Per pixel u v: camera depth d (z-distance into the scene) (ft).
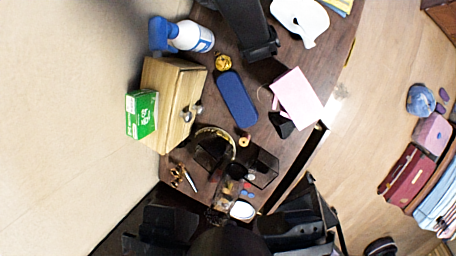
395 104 2.989
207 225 1.940
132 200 1.688
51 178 0.573
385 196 3.283
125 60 0.942
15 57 0.244
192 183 1.838
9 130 0.284
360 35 2.820
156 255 0.272
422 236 3.540
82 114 0.748
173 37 0.900
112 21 0.688
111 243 1.190
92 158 0.925
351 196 4.200
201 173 1.892
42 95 0.445
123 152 1.291
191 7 1.335
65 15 0.402
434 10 1.318
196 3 1.262
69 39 0.488
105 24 0.654
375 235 4.400
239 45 0.945
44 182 0.518
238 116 1.386
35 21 0.272
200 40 1.094
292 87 0.826
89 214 0.960
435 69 2.130
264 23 0.662
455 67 1.678
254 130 1.524
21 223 0.301
